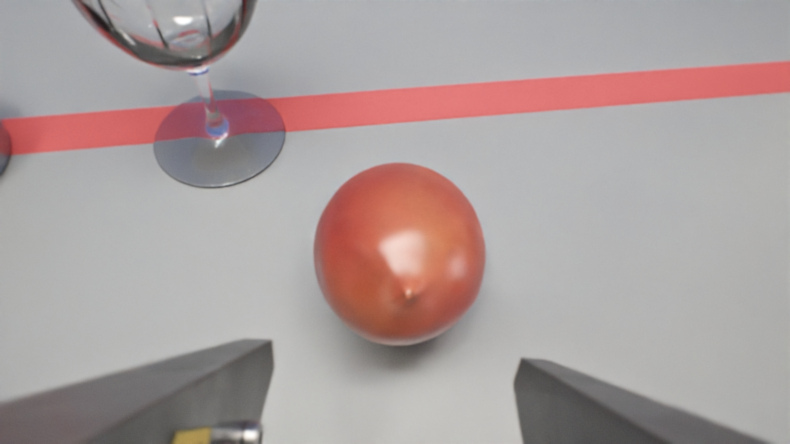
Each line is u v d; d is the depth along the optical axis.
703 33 0.309
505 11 0.313
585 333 0.206
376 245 0.148
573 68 0.288
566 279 0.219
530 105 0.271
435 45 0.294
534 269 0.220
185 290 0.210
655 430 0.067
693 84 0.285
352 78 0.277
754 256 0.228
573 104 0.273
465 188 0.242
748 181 0.250
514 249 0.225
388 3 0.313
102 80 0.270
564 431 0.096
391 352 0.199
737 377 0.199
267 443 0.180
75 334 0.198
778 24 0.317
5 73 0.270
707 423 0.074
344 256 0.153
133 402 0.063
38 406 0.059
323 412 0.187
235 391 0.098
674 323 0.210
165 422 0.066
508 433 0.185
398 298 0.144
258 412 0.119
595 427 0.083
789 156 0.260
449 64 0.286
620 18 0.313
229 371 0.093
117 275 0.212
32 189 0.233
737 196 0.245
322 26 0.299
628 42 0.302
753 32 0.312
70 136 0.249
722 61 0.296
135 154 0.245
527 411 0.120
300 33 0.295
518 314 0.209
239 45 0.288
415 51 0.291
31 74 0.271
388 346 0.200
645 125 0.267
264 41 0.290
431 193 0.160
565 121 0.267
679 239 0.231
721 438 0.066
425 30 0.301
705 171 0.253
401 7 0.311
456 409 0.189
